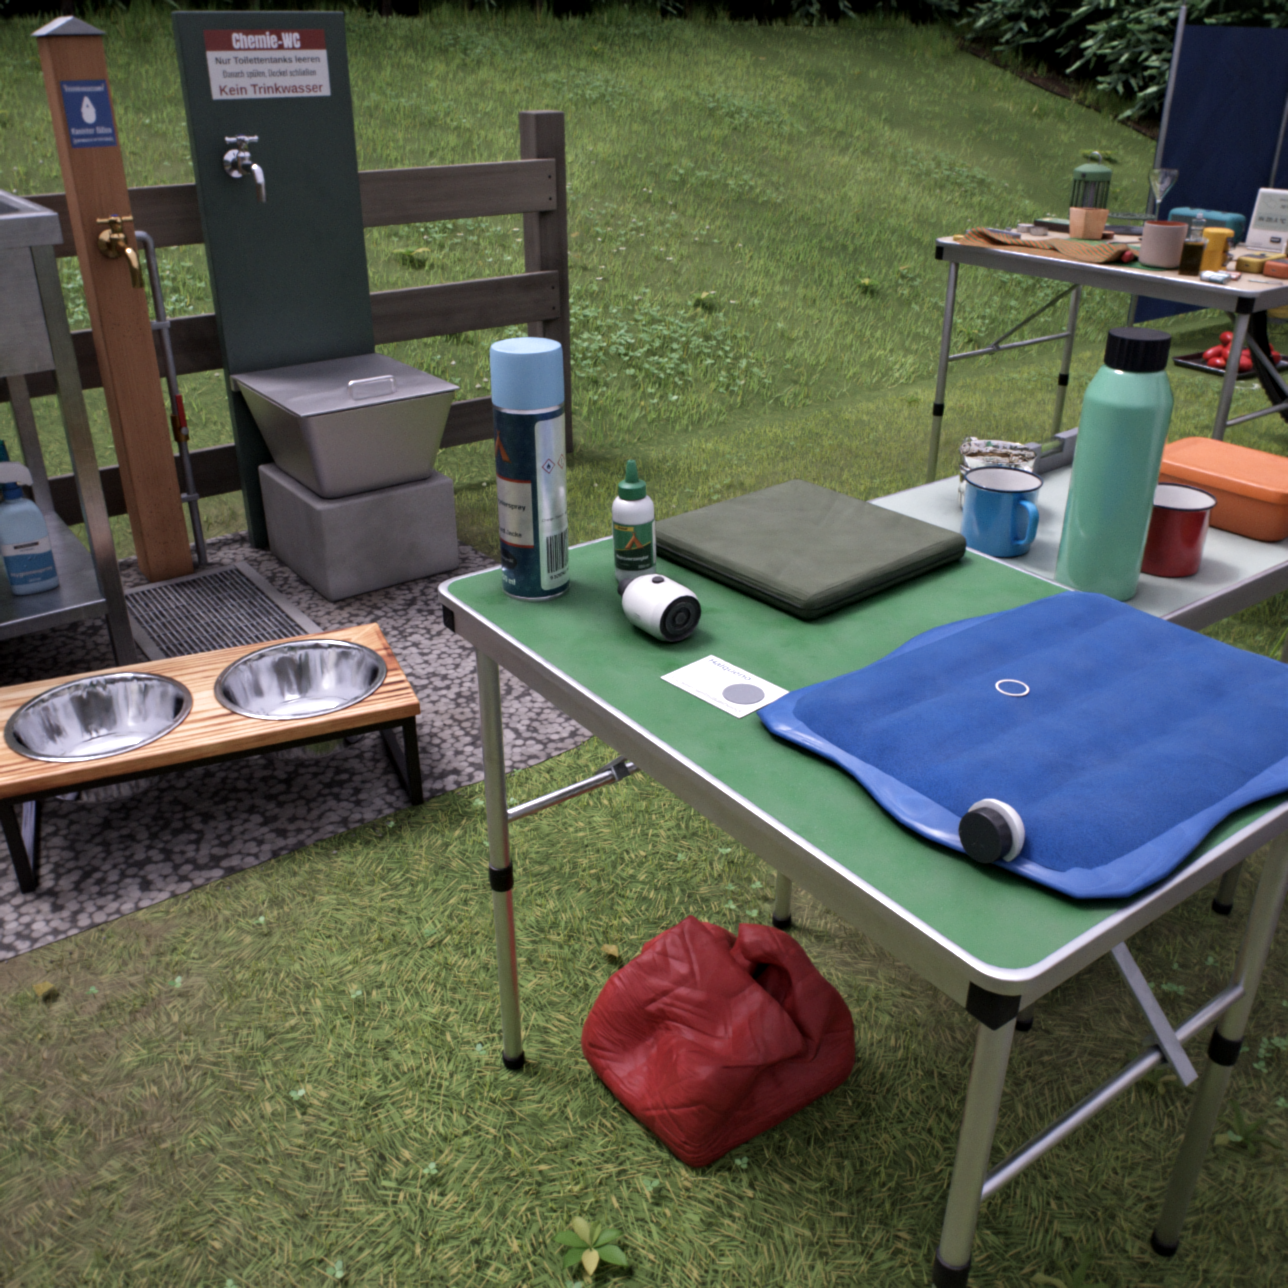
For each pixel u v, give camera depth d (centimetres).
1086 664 95.8
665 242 486.4
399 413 252.7
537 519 110.0
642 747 94.0
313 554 261.3
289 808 191.3
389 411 250.9
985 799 76.7
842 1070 138.6
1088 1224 123.5
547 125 311.0
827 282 478.8
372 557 262.9
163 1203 125.9
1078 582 122.7
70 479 270.7
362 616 254.9
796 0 897.4
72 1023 149.2
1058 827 76.4
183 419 262.6
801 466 344.3
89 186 233.6
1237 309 216.3
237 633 247.7
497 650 110.5
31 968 158.1
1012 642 99.6
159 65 541.8
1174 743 85.0
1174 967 154.7
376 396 251.4
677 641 106.1
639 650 104.5
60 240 188.1
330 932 164.9
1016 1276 118.3
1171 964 158.7
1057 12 842.6
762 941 138.3
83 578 223.7
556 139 314.0
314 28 253.2
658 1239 122.3
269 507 277.6
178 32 238.5
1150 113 802.1
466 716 217.3
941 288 497.9
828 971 157.9
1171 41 782.6
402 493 261.6
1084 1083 140.6
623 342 403.4
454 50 634.9
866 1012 151.2
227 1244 121.6
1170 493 132.1
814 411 395.2
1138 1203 125.7
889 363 436.2
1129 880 74.0
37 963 159.0
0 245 183.4
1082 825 76.7
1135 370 113.2
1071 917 72.6
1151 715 88.8
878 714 90.2
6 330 188.8
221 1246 121.4
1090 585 122.1
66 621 212.7
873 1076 141.8
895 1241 122.0
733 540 119.9
